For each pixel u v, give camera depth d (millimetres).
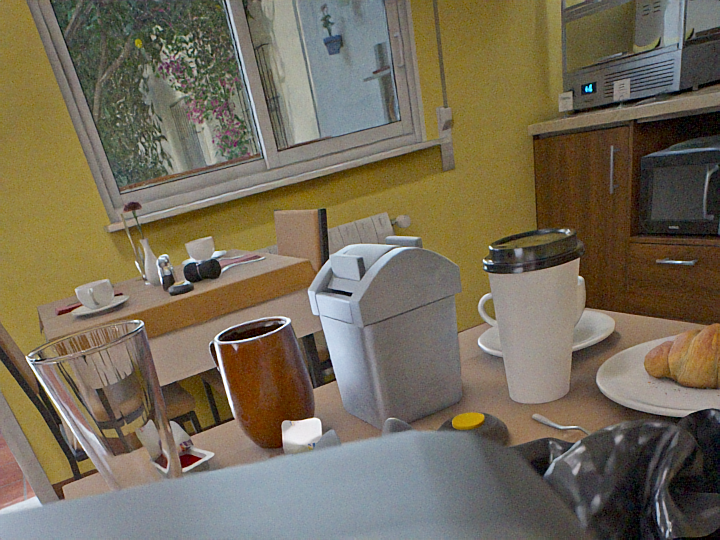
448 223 2904
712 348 531
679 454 360
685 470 377
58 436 1753
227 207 2455
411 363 622
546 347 595
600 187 2636
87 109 2190
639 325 759
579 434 560
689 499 372
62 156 2156
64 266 2289
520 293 569
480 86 2711
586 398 619
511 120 2838
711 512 356
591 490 374
